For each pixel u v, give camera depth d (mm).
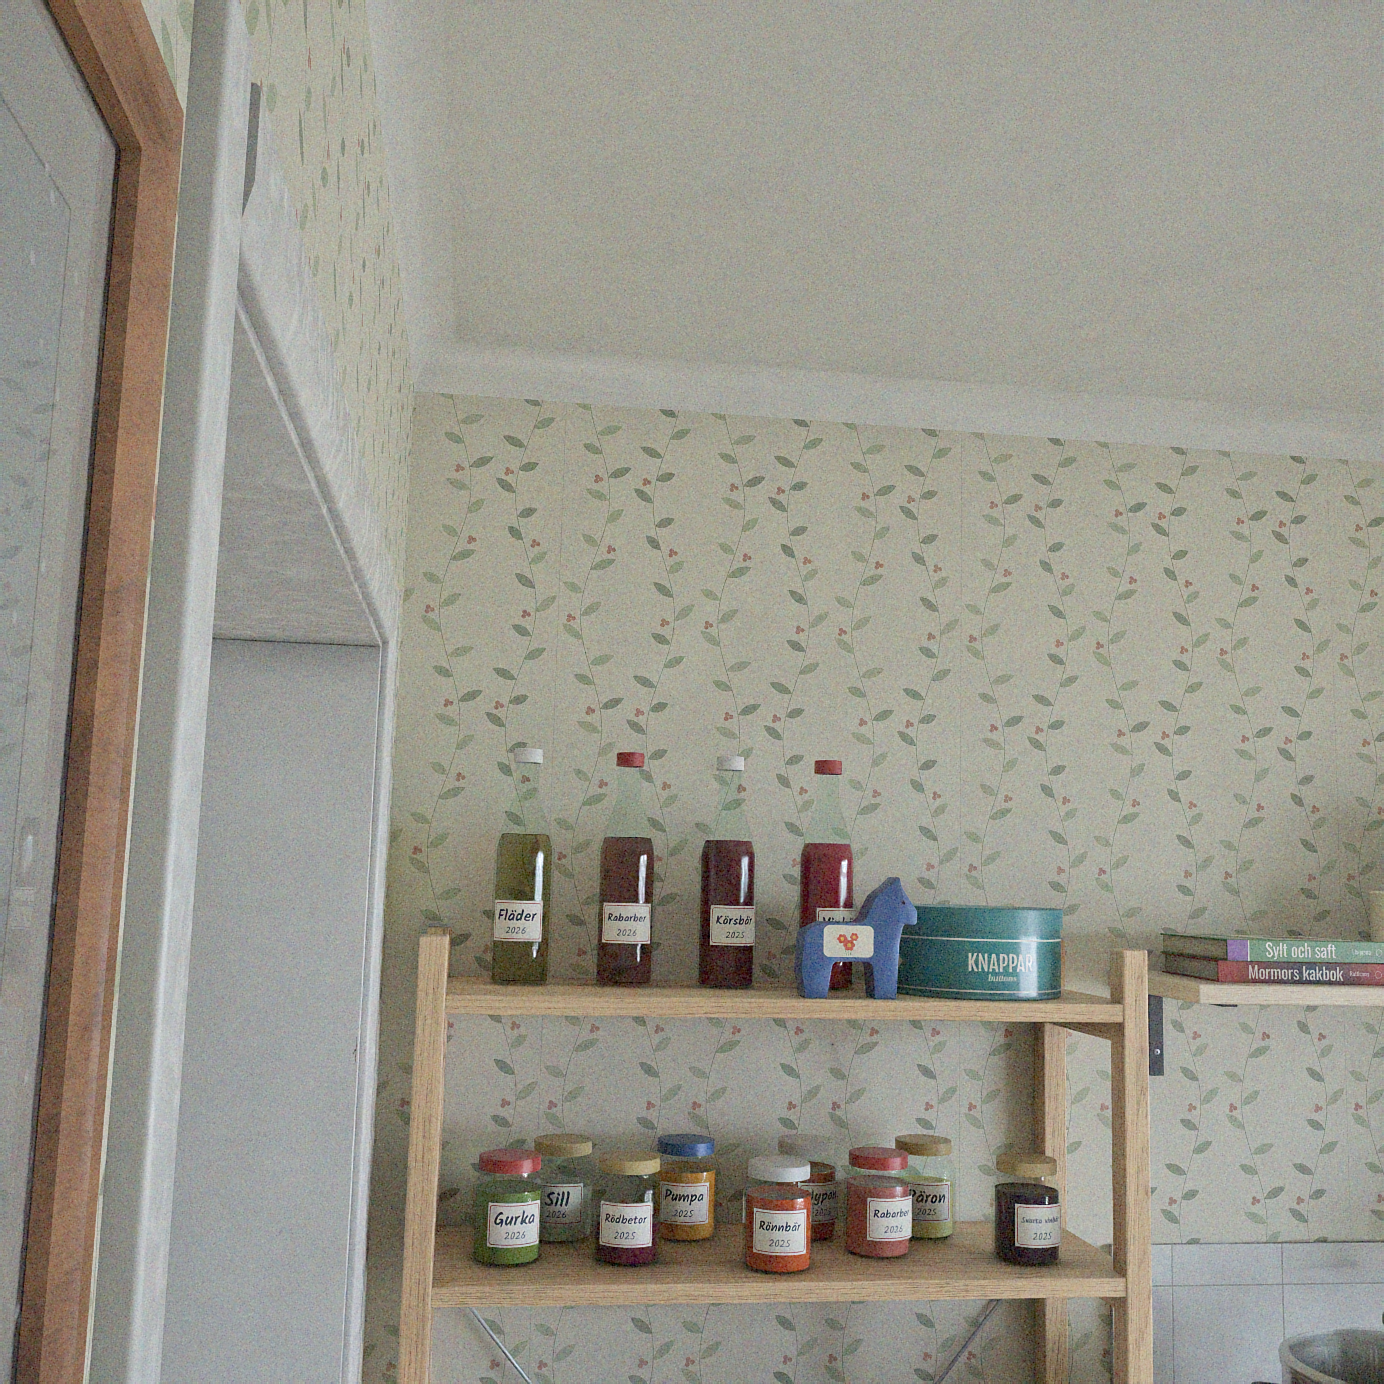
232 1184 1358
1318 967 1674
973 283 1560
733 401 1870
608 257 1519
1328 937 1903
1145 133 1239
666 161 1311
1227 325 1657
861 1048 1793
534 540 1811
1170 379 1839
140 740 432
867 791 1835
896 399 1893
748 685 1829
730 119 1235
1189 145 1257
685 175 1336
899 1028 1803
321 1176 1371
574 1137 1672
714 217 1420
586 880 1769
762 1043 1776
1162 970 1864
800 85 1178
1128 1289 1539
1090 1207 1811
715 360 1816
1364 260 1477
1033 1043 1826
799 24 1094
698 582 1836
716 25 1098
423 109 1223
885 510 1885
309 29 727
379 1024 1688
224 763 1404
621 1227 1529
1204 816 1898
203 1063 1367
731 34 1110
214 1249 1349
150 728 433
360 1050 1396
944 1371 1751
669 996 1523
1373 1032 1896
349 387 1007
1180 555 1939
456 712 1771
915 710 1858
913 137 1256
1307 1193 1855
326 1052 1385
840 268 1531
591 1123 1734
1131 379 1843
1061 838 1865
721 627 1833
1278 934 1893
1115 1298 1563
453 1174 1703
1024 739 1875
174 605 438
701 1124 1753
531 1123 1724
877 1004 1539
